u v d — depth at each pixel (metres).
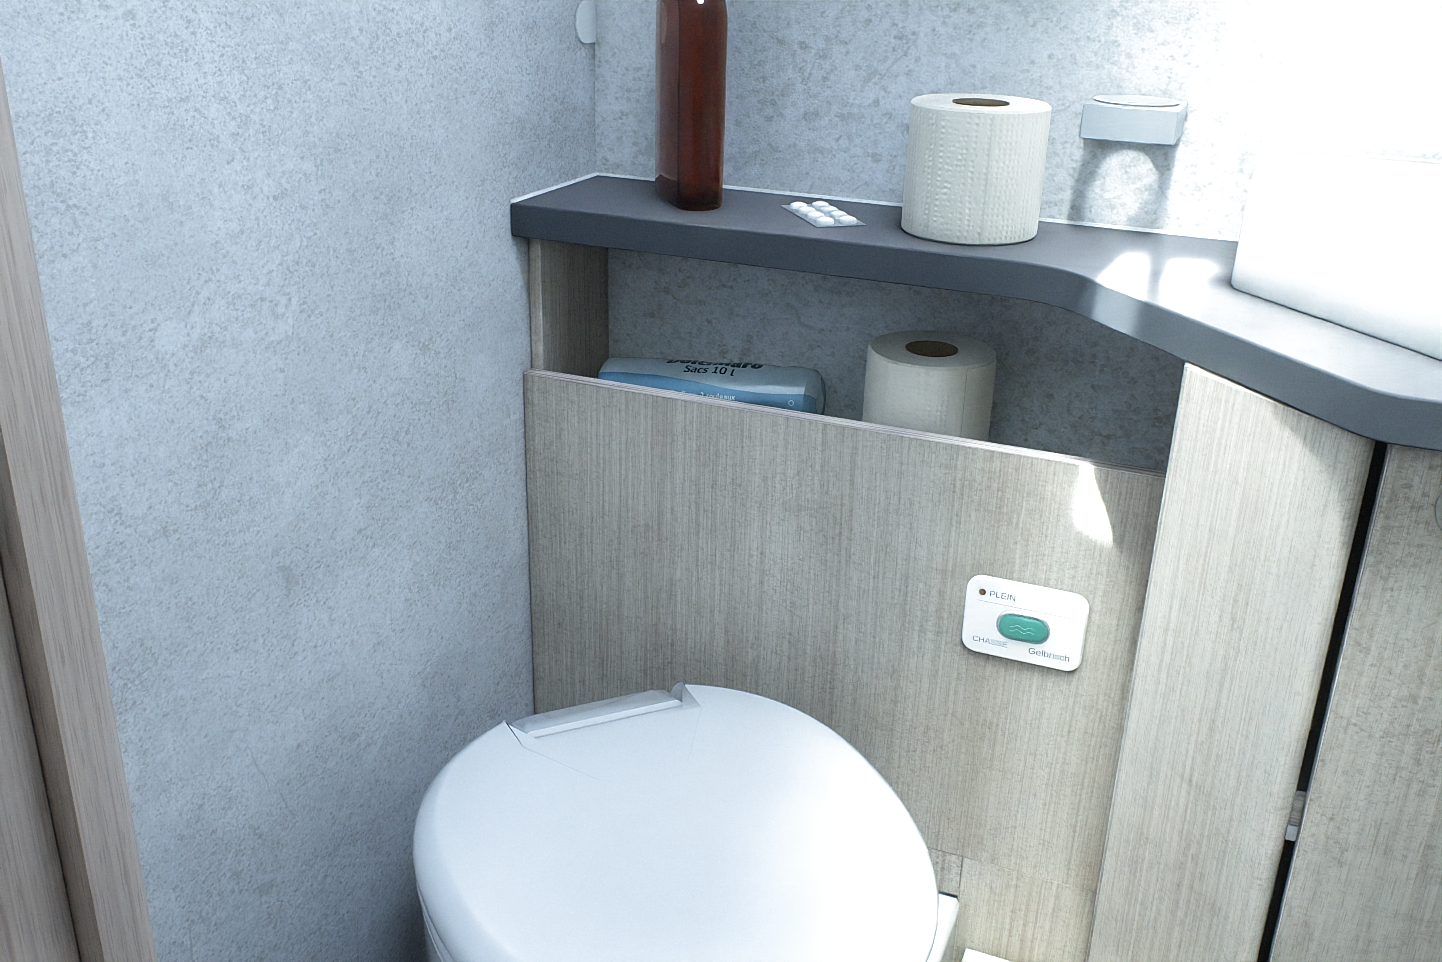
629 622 1.226
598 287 1.256
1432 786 0.790
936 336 1.137
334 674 0.995
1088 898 1.141
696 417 1.124
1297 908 0.851
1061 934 1.164
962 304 1.150
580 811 0.973
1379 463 1.065
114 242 0.737
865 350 1.199
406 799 1.119
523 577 1.244
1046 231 1.059
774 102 1.152
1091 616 1.050
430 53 0.974
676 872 0.914
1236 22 0.995
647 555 1.193
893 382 1.073
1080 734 1.090
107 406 0.752
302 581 0.941
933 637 1.111
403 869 1.134
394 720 1.082
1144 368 1.110
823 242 1.015
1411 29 0.955
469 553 1.146
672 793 0.996
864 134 1.131
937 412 1.069
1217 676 0.852
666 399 1.129
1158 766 0.912
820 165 1.155
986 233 1.000
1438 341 0.761
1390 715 0.785
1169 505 0.865
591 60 1.196
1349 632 0.777
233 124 0.804
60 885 0.544
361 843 1.068
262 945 0.970
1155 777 0.917
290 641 0.940
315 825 1.005
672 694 1.168
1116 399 1.128
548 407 1.178
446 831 0.952
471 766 1.025
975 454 1.040
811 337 1.215
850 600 1.129
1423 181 0.963
